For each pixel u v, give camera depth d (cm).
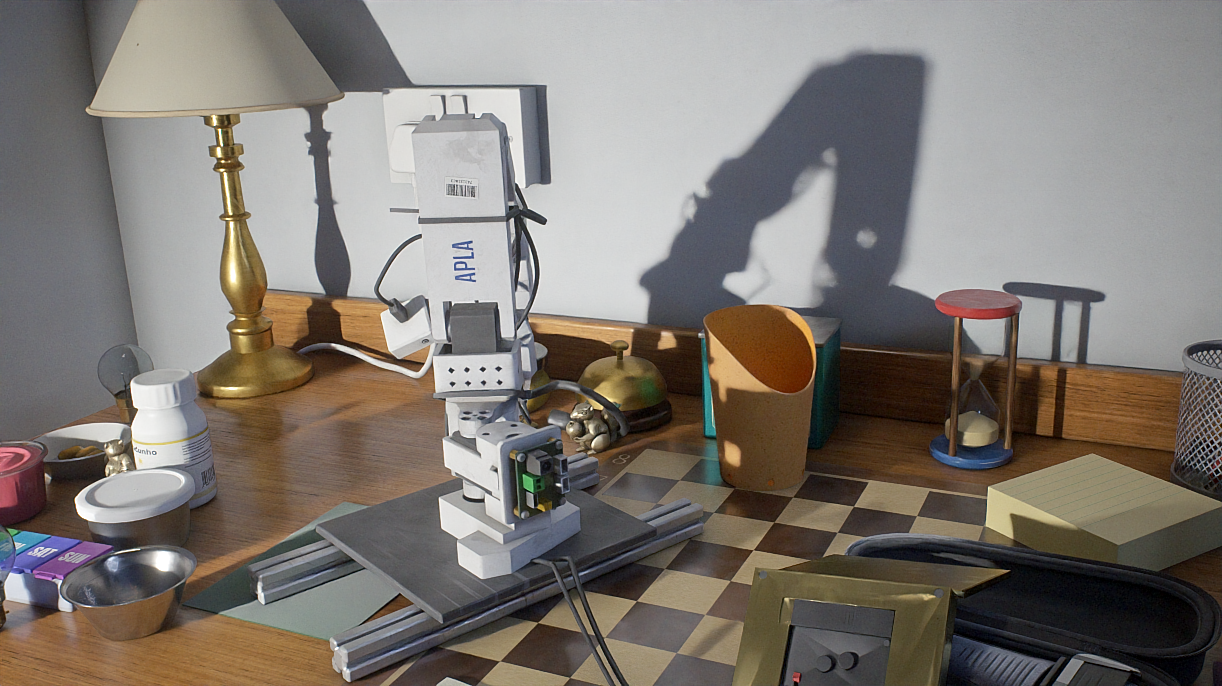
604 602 70.6
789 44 95.1
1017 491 76.8
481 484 70.9
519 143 104.6
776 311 88.4
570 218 108.1
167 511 77.6
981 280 93.7
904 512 80.9
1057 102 87.7
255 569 72.2
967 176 92.0
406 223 116.2
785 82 96.1
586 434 92.6
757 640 58.3
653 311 107.1
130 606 66.8
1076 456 89.3
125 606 66.7
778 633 57.9
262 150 121.4
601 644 63.1
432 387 110.7
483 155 69.3
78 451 94.7
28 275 123.3
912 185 94.0
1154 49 84.0
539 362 100.8
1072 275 90.7
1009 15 87.5
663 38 99.5
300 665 65.3
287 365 112.5
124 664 66.1
